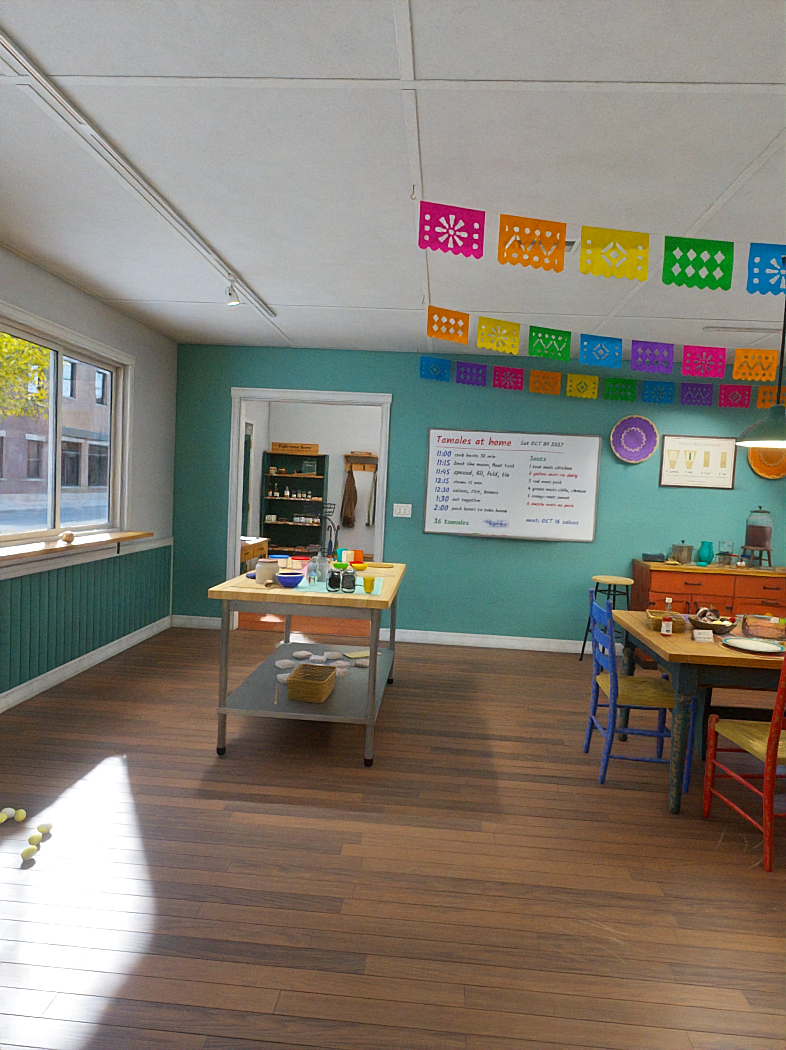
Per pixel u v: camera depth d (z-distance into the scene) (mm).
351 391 5740
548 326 4598
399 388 5711
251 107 2072
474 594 5775
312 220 2943
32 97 2070
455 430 5683
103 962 1842
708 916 2181
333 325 4884
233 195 2724
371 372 5719
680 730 2845
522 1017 1723
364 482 8911
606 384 5450
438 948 1965
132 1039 1596
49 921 1998
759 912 2217
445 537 5762
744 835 2726
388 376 5711
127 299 4444
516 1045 1635
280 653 4302
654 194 2526
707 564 5464
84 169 2557
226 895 2164
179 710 3845
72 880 2203
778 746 2547
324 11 1634
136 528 5217
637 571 5536
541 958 1945
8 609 3691
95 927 1981
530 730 3807
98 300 4475
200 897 2147
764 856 2476
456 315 3984
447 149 2268
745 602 5158
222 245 3318
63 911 2046
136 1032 1617
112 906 2081
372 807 2804
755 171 2304
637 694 3141
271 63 1848
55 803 2704
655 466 5608
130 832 2515
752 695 4726
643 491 5627
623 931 2085
